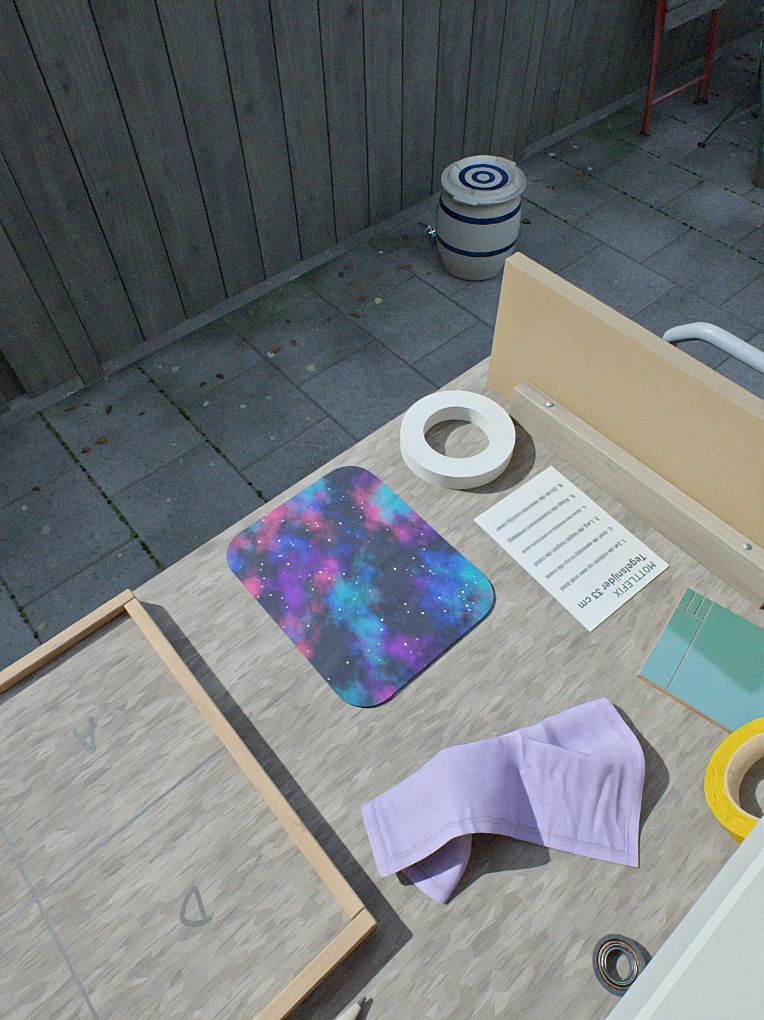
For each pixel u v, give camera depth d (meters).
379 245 2.339
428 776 0.489
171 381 1.973
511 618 0.594
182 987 0.435
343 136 2.019
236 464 1.797
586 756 0.496
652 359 0.559
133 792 0.503
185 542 1.660
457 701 0.552
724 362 2.000
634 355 0.571
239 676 0.566
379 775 0.520
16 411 1.869
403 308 2.151
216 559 0.630
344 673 0.563
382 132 2.107
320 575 0.616
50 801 0.500
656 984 0.111
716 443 0.556
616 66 2.676
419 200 2.406
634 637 0.582
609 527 0.645
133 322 1.936
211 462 1.800
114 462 1.804
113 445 1.838
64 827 0.490
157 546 1.654
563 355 0.636
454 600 0.601
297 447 1.828
